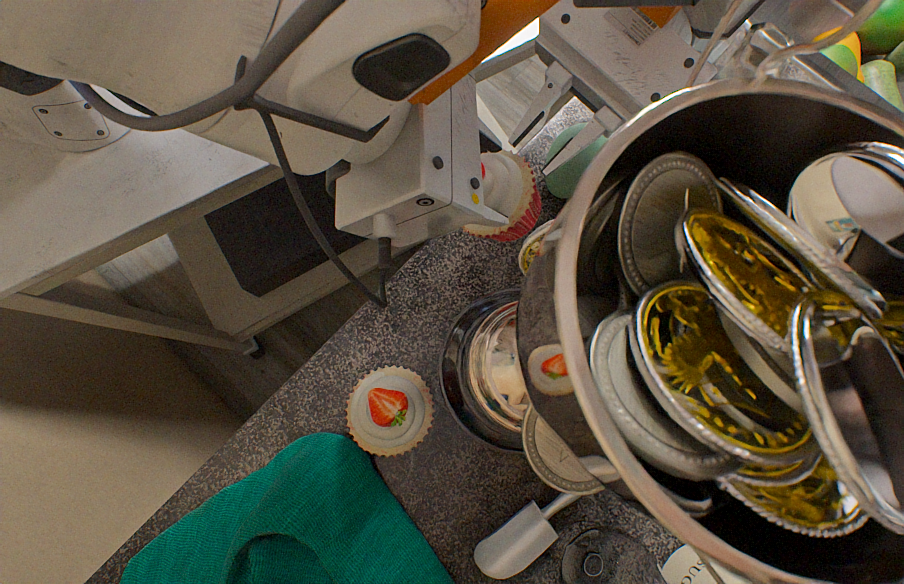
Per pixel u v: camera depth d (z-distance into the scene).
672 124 0.116
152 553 0.331
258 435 0.364
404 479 0.365
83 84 0.156
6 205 0.507
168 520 0.344
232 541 0.309
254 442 0.363
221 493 0.343
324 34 0.144
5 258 0.492
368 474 0.351
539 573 0.356
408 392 0.331
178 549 0.331
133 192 0.523
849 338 0.097
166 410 0.926
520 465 0.376
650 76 0.275
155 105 0.148
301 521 0.308
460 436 0.377
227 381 1.227
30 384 0.673
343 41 0.140
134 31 0.122
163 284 1.279
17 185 0.513
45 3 0.108
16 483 0.517
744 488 0.102
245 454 0.360
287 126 0.160
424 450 0.372
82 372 0.804
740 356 0.110
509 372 0.310
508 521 0.346
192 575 0.322
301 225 1.027
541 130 0.461
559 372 0.091
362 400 0.326
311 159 0.179
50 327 0.845
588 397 0.082
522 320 0.125
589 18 0.280
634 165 0.135
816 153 0.122
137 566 0.328
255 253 1.001
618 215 0.113
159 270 1.288
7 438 0.560
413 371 0.388
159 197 0.524
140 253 1.296
